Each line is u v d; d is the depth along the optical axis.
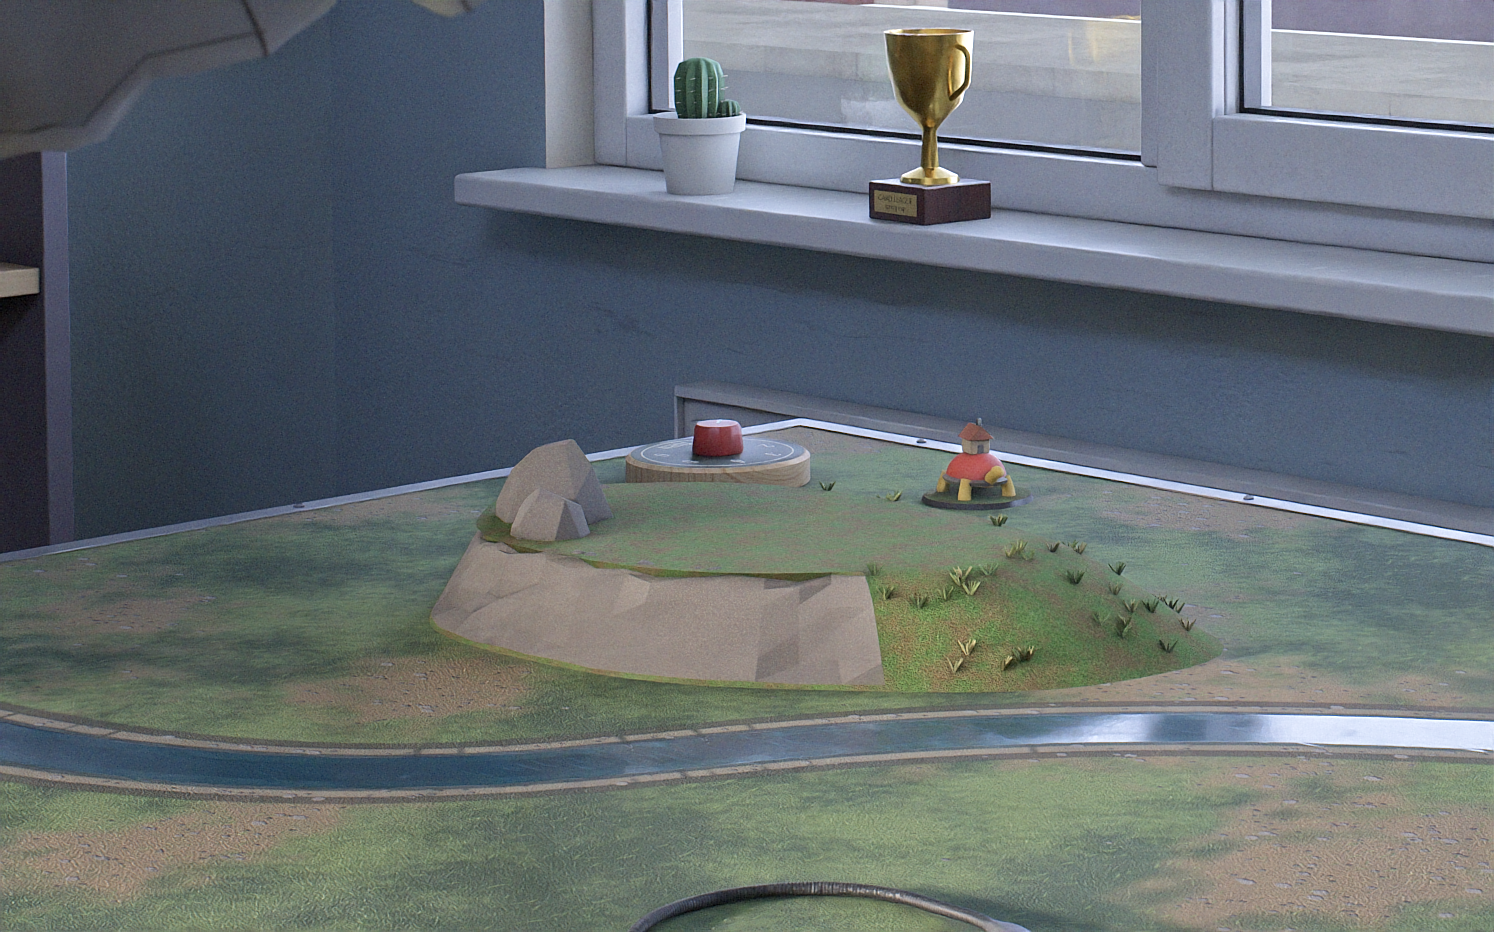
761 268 3.497
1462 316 2.833
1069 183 3.303
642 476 2.071
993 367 3.299
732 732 1.564
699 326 3.560
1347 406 3.031
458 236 3.803
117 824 1.431
